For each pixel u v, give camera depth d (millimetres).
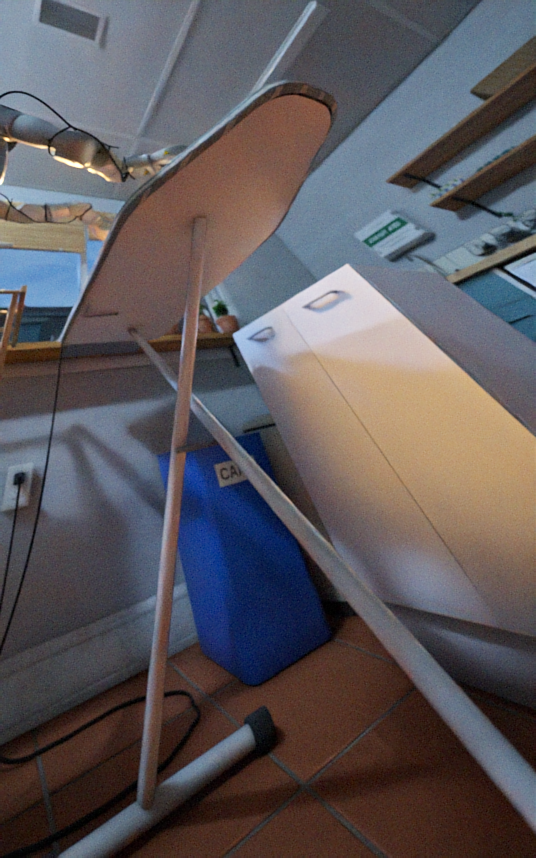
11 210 743
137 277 706
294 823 371
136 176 645
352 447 693
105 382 1258
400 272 884
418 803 363
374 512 629
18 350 1099
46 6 1489
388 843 336
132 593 803
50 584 773
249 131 427
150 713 418
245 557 728
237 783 428
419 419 597
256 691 574
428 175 1934
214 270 748
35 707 627
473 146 1756
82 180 2406
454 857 315
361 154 2387
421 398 602
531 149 1414
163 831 392
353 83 2147
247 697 565
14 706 621
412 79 2137
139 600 796
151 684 425
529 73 1423
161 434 1155
